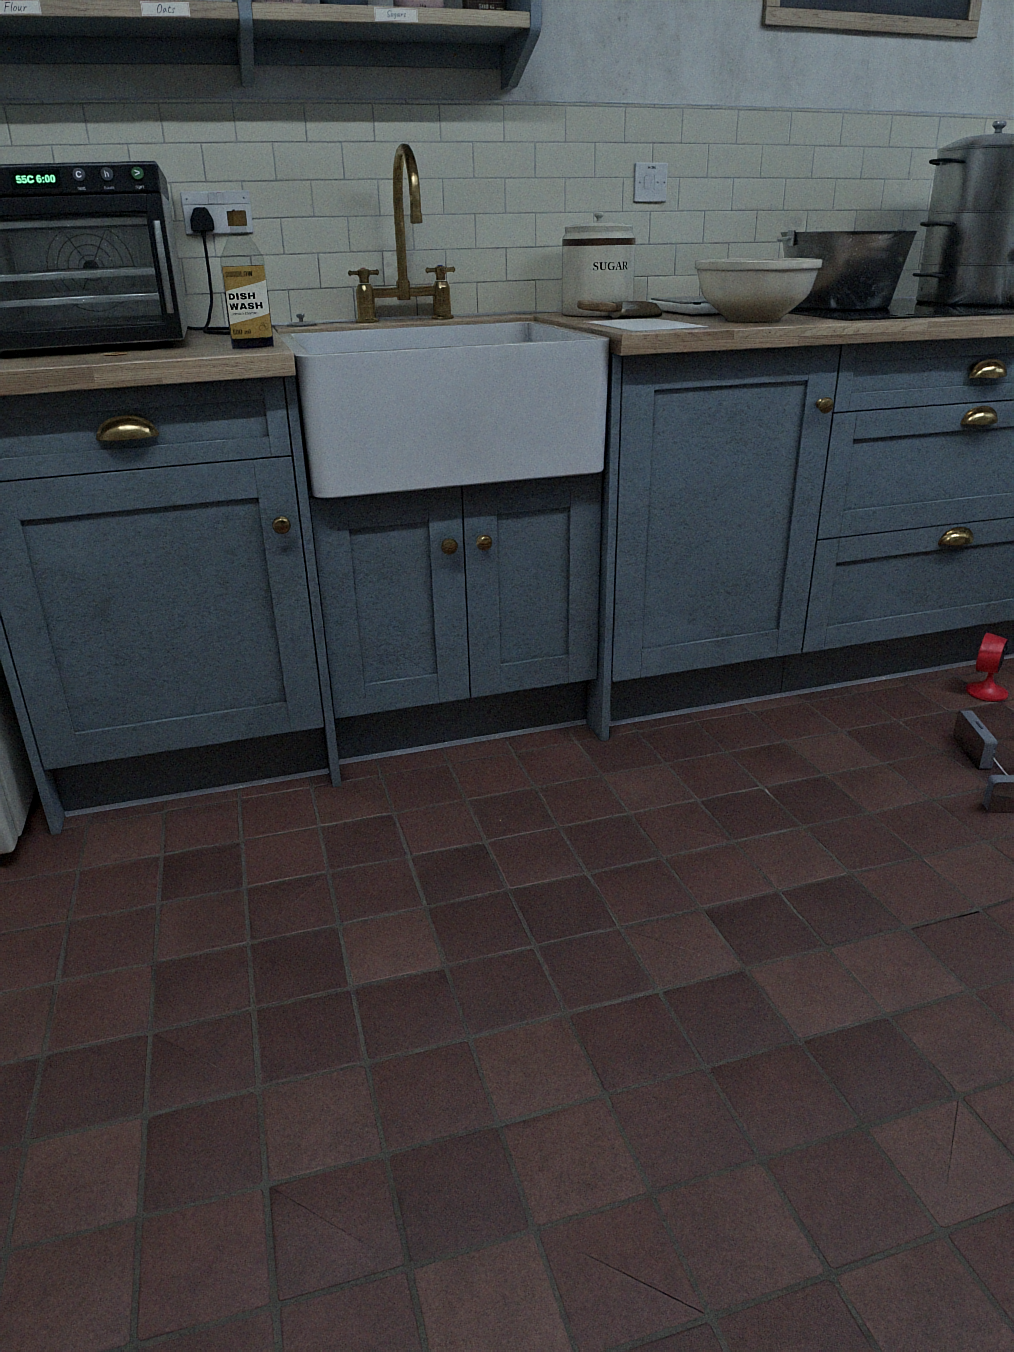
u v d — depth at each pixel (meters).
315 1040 1.350
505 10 1.848
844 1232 1.065
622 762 2.048
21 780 1.830
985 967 1.448
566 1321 0.986
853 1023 1.355
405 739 2.090
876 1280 1.013
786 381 1.884
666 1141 1.184
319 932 1.564
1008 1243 1.045
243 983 1.458
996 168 2.039
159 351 1.629
